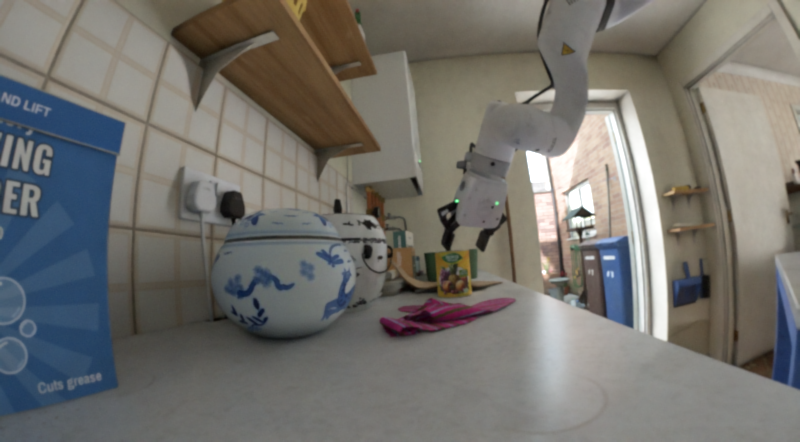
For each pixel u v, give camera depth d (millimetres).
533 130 393
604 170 3660
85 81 215
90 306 129
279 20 378
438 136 1799
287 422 132
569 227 5288
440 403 152
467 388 169
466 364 212
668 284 1420
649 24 1295
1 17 94
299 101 630
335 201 566
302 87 576
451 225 559
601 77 1658
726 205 1377
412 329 322
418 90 1865
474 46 1732
